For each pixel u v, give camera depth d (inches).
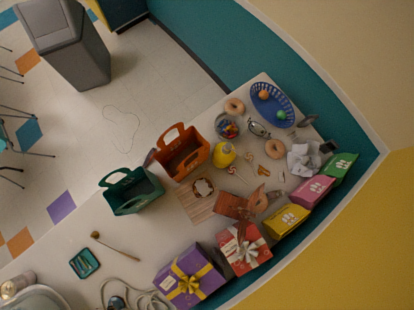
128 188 31.10
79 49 47.74
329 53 24.92
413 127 20.44
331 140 28.48
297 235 27.72
